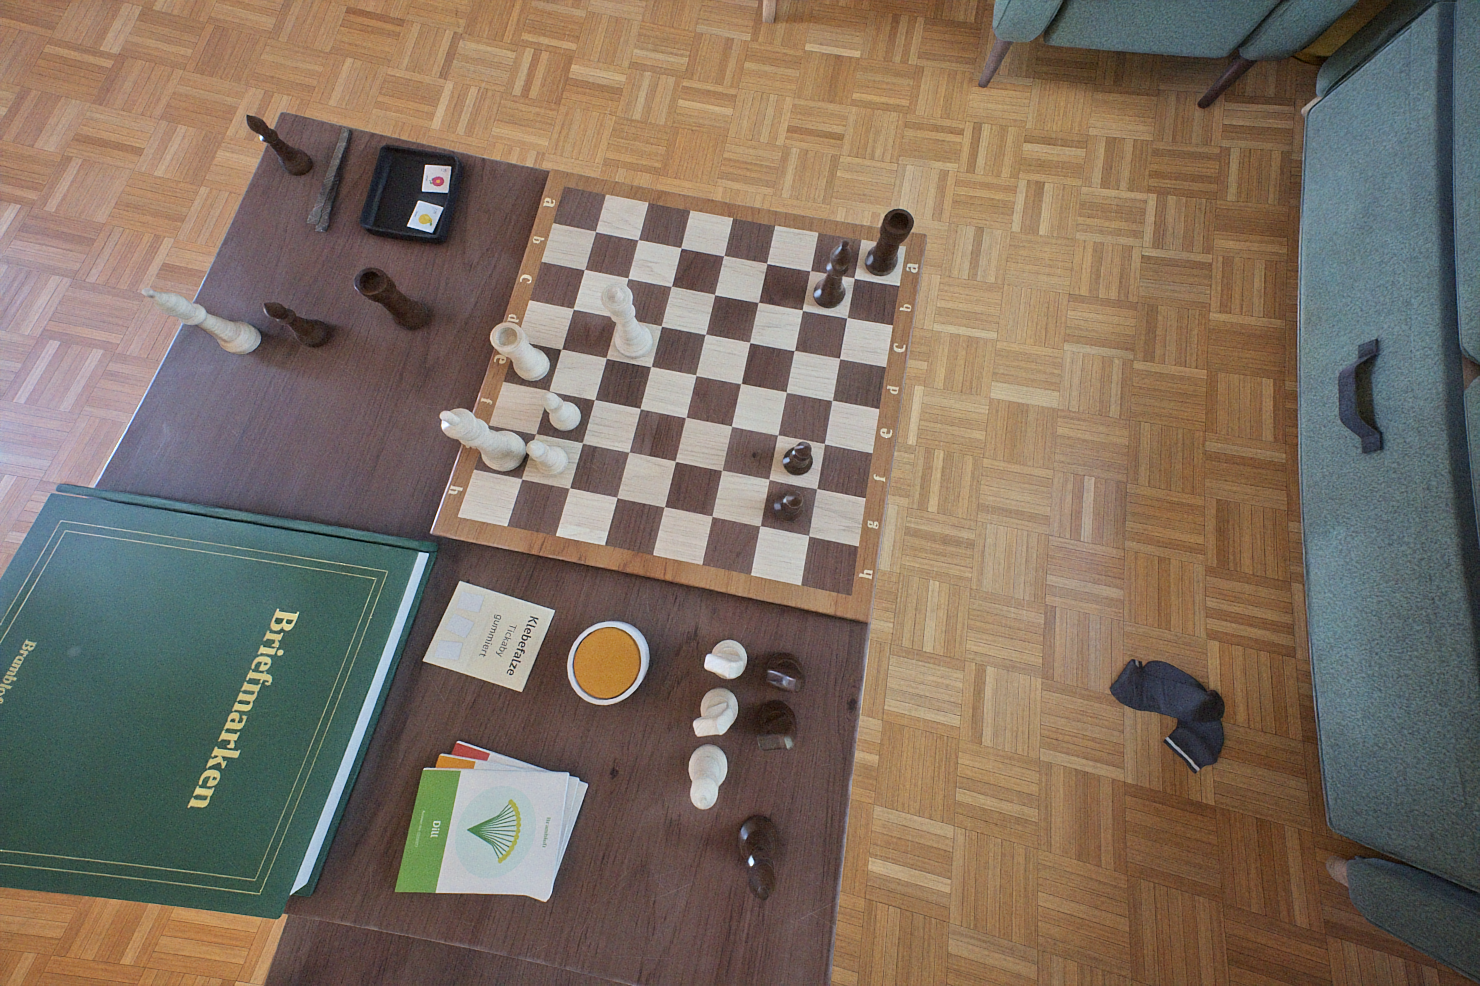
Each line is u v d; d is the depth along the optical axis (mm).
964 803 1035
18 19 1461
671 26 1479
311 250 520
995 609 1117
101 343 1265
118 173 1366
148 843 383
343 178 538
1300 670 1092
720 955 386
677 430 462
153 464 472
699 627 436
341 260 518
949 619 1112
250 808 386
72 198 1349
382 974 596
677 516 444
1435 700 876
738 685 426
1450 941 834
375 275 458
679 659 431
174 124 1400
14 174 1362
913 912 996
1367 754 941
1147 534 1154
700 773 372
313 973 597
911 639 1103
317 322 493
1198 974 980
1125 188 1351
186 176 1367
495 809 398
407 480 467
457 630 435
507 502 448
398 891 388
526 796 399
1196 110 1398
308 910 396
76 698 404
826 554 436
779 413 466
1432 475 931
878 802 1035
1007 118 1403
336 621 414
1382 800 916
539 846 392
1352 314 1098
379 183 531
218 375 490
